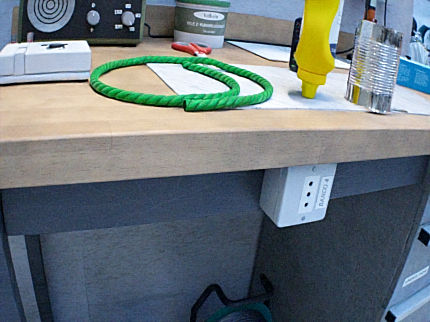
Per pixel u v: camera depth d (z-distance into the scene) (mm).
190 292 1231
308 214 453
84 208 382
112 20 644
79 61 413
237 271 1282
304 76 468
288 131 370
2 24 705
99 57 572
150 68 528
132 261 1089
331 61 446
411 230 670
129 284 1116
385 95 474
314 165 427
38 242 875
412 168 603
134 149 311
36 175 283
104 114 336
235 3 923
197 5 732
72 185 367
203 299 954
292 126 376
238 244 1235
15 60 379
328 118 424
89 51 415
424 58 5861
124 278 1100
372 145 433
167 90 435
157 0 842
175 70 528
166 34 866
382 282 741
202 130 332
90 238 1003
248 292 1350
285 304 1106
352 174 534
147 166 322
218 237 1188
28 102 344
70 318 1074
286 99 463
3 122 291
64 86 405
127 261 1082
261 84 503
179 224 1108
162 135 317
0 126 282
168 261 1143
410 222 671
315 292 968
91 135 292
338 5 413
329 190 453
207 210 448
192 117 358
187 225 1121
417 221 655
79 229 388
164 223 1085
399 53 460
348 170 527
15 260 927
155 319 1216
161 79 477
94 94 388
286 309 1101
